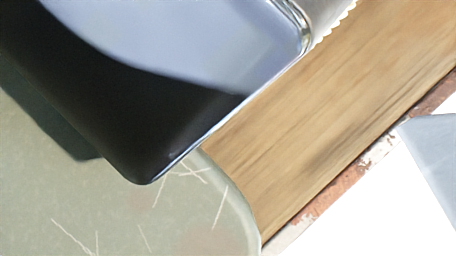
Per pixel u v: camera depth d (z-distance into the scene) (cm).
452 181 5.5
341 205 36.8
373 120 24.9
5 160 24.3
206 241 23.9
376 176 36.7
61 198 24.2
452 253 36.5
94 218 24.2
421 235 36.6
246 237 23.9
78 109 22.1
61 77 21.9
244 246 23.9
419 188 36.6
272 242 25.4
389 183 36.7
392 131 25.1
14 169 24.3
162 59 20.1
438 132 6.7
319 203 25.3
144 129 21.3
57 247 24.3
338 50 24.9
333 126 25.0
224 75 19.5
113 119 21.7
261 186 25.2
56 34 21.4
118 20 20.3
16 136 24.3
